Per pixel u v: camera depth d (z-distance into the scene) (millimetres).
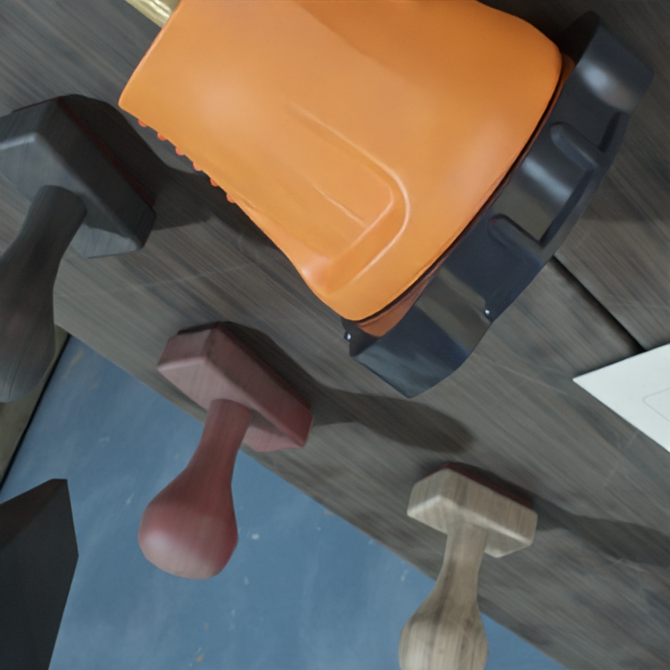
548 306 285
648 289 269
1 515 97
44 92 266
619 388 305
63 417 1626
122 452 1424
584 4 204
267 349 340
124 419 1474
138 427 1432
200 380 333
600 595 432
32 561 97
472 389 328
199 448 332
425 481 374
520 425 339
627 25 206
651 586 413
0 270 251
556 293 280
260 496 1144
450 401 337
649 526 372
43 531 100
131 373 377
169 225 299
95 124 271
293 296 312
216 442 332
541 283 278
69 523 108
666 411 309
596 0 203
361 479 399
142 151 275
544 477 362
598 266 267
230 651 1033
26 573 95
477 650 341
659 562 394
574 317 286
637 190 242
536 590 444
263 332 332
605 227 254
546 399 322
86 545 1353
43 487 104
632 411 313
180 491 316
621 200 246
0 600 90
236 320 331
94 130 273
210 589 1113
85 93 262
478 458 363
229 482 329
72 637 1253
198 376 332
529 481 367
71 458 1526
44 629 101
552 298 282
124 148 276
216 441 332
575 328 290
